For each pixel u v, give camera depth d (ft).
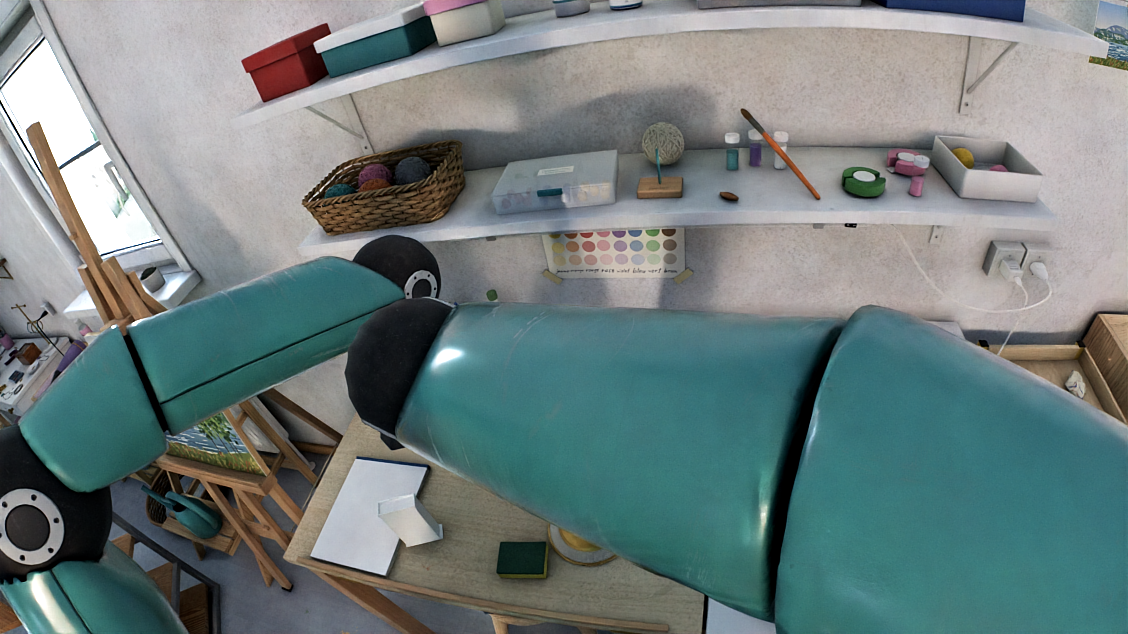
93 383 0.673
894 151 2.267
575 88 2.711
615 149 2.938
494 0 2.099
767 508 0.265
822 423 0.245
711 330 0.358
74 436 0.634
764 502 0.266
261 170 3.573
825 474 0.234
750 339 0.326
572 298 3.882
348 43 2.193
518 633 4.647
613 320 0.433
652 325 0.399
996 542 0.179
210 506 5.482
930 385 0.228
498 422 0.454
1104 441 0.176
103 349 0.705
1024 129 2.056
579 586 2.499
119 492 7.247
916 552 0.200
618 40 2.455
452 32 2.100
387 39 2.146
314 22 2.646
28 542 0.544
